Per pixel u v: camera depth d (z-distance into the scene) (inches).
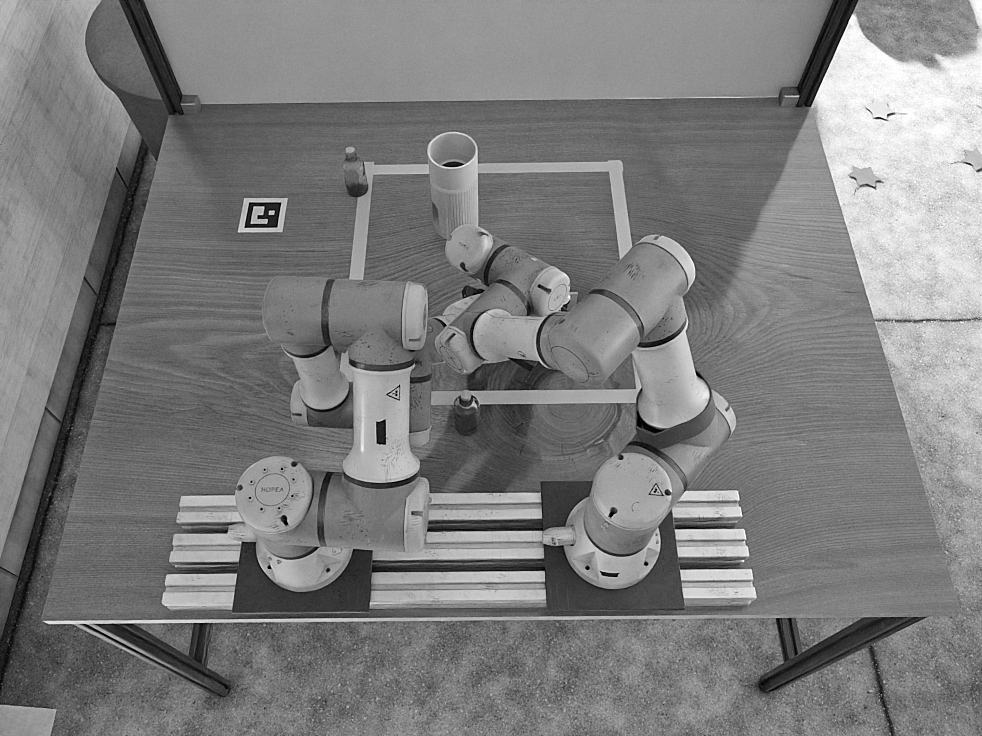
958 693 70.27
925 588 44.06
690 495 45.17
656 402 37.28
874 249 94.08
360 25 57.08
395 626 73.62
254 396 50.38
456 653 72.39
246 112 62.67
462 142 52.16
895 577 44.37
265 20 56.68
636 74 60.90
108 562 45.29
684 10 56.18
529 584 43.10
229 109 62.86
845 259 55.06
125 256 94.83
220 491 47.30
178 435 49.11
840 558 44.93
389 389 35.23
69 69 84.94
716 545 44.03
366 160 60.05
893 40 111.80
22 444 75.72
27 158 76.53
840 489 46.92
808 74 59.81
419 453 48.35
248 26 57.10
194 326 52.99
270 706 70.39
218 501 45.31
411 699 70.54
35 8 78.24
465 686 71.01
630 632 73.12
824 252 55.37
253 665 72.09
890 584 44.19
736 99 62.76
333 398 40.48
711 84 61.75
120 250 95.28
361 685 71.15
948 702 69.92
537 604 43.27
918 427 82.82
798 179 58.65
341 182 59.01
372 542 37.04
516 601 42.58
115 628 48.95
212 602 42.57
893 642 72.43
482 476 47.57
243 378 51.02
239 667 72.01
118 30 73.80
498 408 49.77
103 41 73.49
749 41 58.41
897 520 45.97
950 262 93.04
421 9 56.00
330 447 48.61
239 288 54.45
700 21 56.95
